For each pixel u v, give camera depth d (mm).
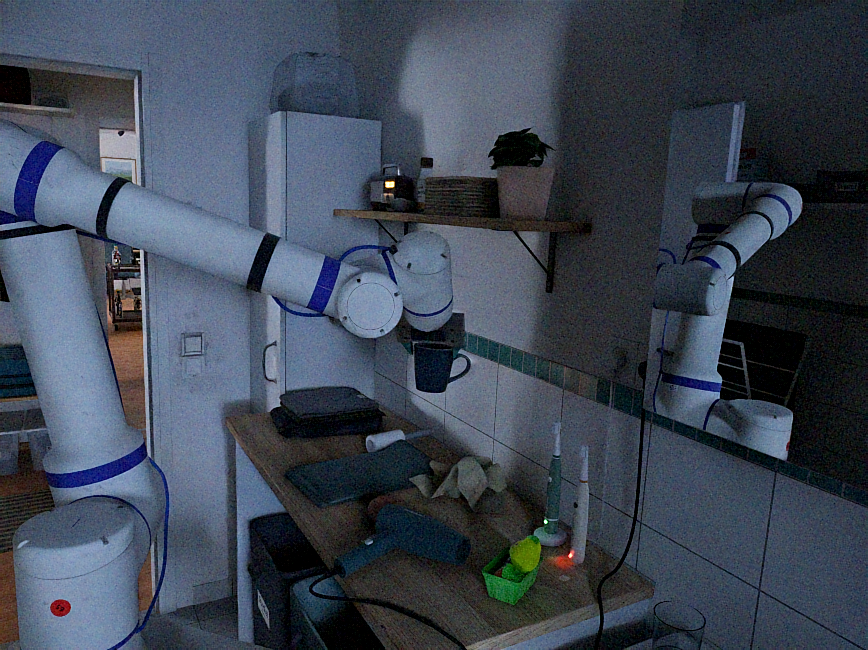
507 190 1343
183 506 2522
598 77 1321
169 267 2349
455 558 1232
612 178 1301
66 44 2074
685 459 1170
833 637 955
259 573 2028
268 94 2410
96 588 921
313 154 2093
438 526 1276
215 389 2503
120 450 1094
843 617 941
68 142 3946
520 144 1326
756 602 1061
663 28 1175
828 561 956
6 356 3617
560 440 1467
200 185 2351
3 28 2003
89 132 3976
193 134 2311
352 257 2218
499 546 1358
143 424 4632
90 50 2107
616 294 1307
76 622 914
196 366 2440
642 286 1248
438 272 1126
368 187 2202
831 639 957
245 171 2418
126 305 9557
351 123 2135
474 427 1778
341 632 1886
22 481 3645
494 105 1638
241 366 2536
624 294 1289
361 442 1917
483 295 1723
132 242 935
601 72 1313
